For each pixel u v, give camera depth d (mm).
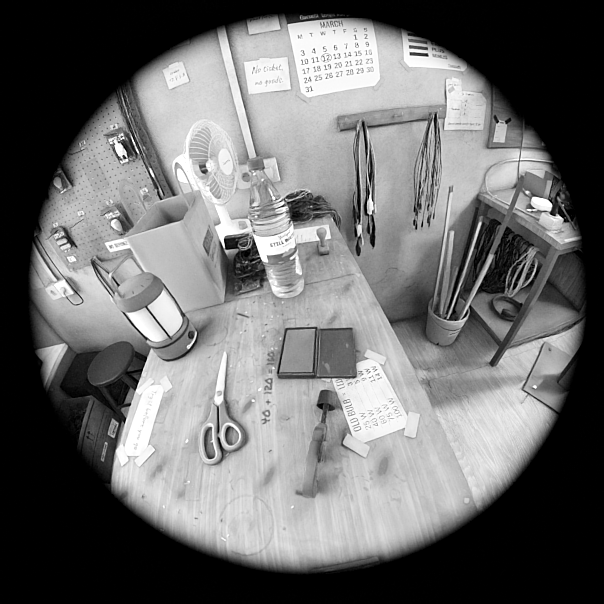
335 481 309
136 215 969
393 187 1081
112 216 924
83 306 1235
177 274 556
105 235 995
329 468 323
